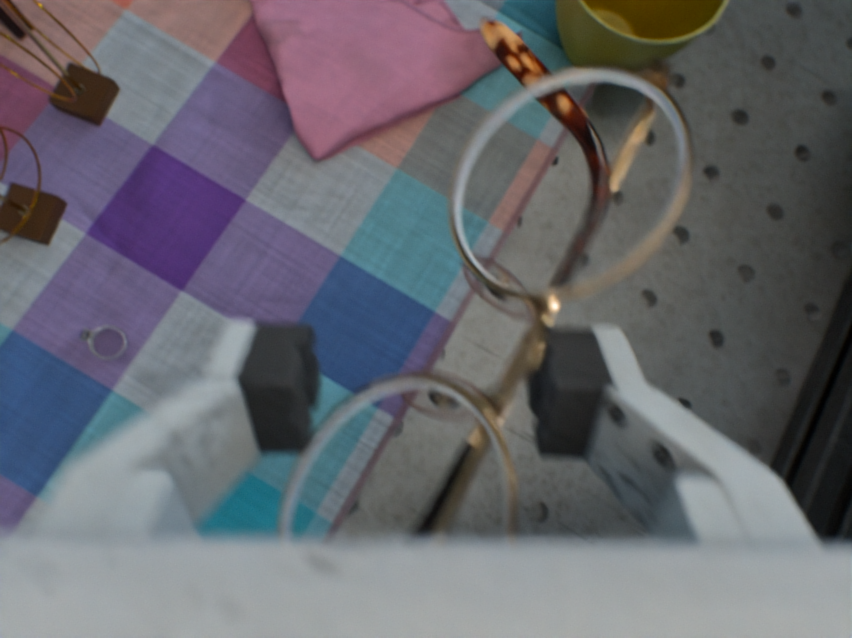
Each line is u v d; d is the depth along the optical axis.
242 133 0.347
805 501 0.298
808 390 0.343
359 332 0.332
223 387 0.083
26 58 0.344
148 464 0.072
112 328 0.316
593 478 0.330
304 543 0.055
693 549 0.055
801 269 0.364
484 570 0.052
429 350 0.334
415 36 0.358
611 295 0.350
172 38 0.354
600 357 0.089
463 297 0.341
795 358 0.353
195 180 0.340
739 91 0.384
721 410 0.343
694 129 0.376
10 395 0.310
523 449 0.329
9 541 0.055
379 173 0.350
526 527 0.322
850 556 0.054
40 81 0.342
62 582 0.051
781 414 0.346
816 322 0.359
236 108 0.350
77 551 0.054
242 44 0.358
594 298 0.349
